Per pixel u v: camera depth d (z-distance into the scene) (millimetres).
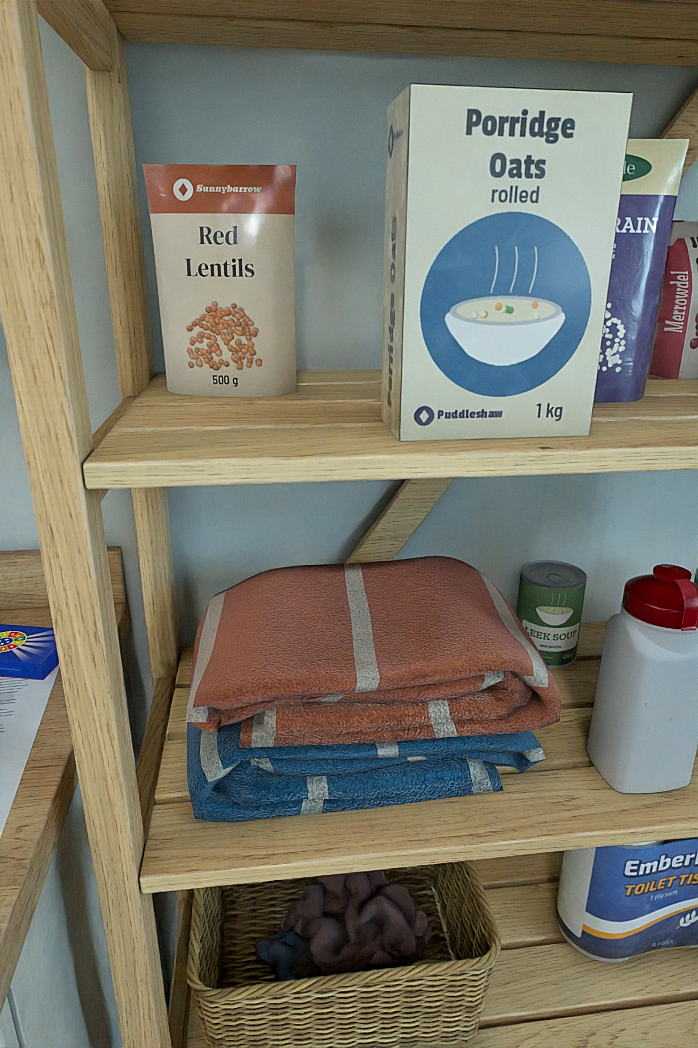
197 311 615
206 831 604
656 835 617
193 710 587
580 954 890
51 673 719
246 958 874
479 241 450
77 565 459
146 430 524
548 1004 831
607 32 614
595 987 850
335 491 868
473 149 430
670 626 590
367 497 876
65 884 611
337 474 460
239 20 593
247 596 745
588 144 439
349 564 797
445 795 642
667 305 739
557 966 875
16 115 367
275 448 471
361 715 604
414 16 577
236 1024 720
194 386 637
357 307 793
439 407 486
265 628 668
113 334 769
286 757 610
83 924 661
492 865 1018
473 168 434
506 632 665
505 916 940
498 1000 835
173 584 841
